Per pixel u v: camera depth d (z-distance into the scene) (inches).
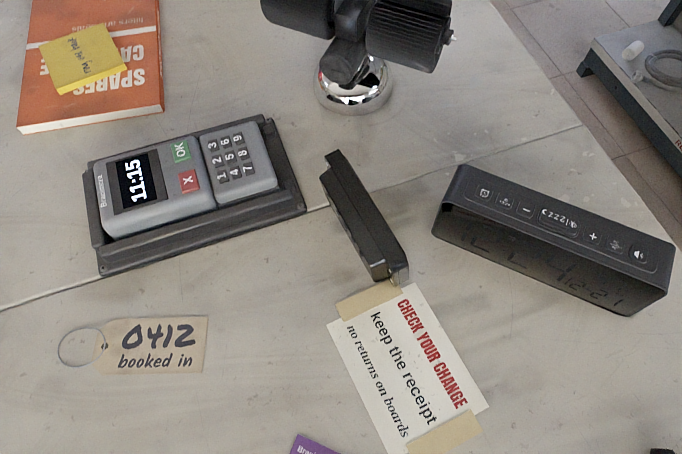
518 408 15.31
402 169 19.60
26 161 19.77
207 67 22.25
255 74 22.05
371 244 15.95
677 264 17.64
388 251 15.52
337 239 18.11
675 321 16.64
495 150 20.09
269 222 18.22
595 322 16.62
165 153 17.84
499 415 15.21
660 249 14.89
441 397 15.43
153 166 17.53
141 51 21.96
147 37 22.39
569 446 14.80
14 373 15.81
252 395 15.49
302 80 21.88
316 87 20.86
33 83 21.04
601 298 16.26
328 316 16.72
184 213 17.34
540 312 16.79
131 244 16.88
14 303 16.97
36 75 21.27
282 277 17.39
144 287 17.21
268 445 14.80
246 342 16.29
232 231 17.93
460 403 15.32
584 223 15.28
